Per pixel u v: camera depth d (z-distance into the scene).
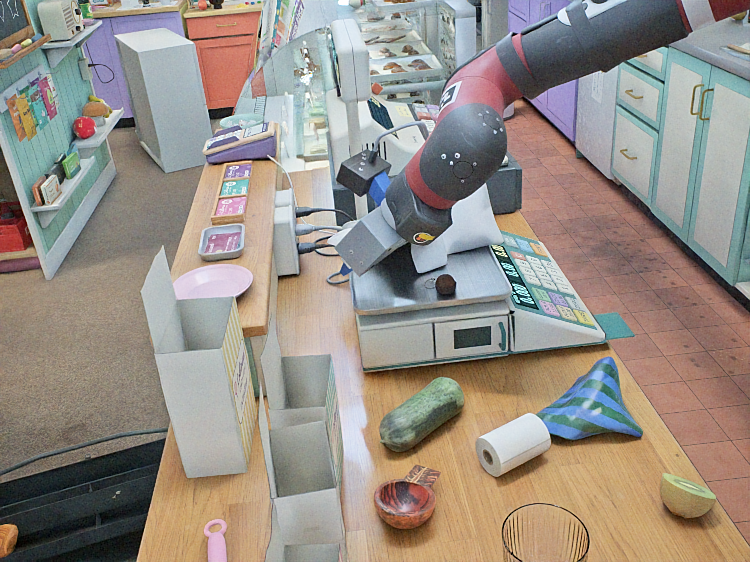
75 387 2.821
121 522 1.997
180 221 4.152
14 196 4.114
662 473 0.927
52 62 3.974
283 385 0.949
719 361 2.636
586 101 4.192
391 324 1.106
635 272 3.234
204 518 0.923
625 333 1.164
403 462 0.979
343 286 1.413
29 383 2.871
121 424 2.600
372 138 1.548
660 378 2.578
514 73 0.981
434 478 0.912
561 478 0.932
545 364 1.143
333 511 0.745
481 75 0.983
